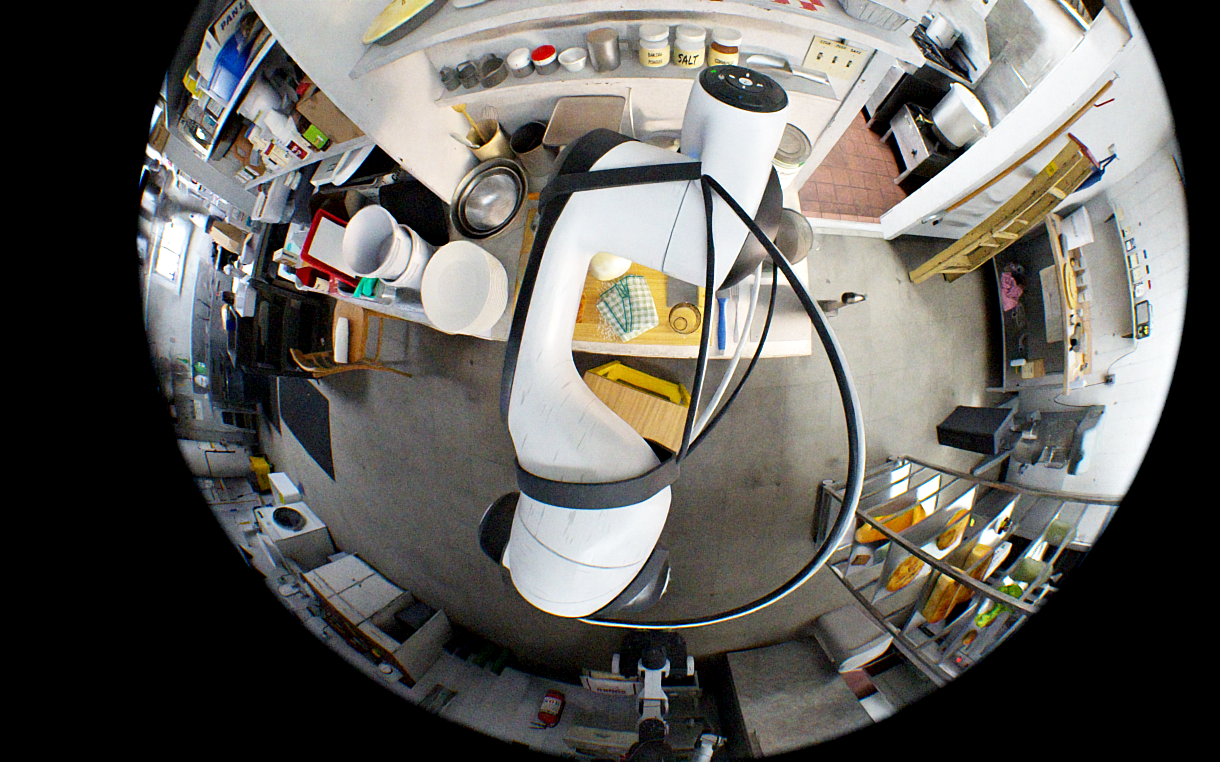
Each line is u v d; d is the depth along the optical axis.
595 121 0.771
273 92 0.280
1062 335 0.655
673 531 1.167
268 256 0.958
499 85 0.620
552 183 0.200
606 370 1.104
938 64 1.237
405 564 0.784
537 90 0.620
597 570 0.109
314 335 1.273
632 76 0.599
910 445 1.260
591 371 0.892
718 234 0.186
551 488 0.129
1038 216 0.759
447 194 0.797
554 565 0.106
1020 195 0.744
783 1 0.302
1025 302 1.325
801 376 1.471
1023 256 1.398
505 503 0.208
